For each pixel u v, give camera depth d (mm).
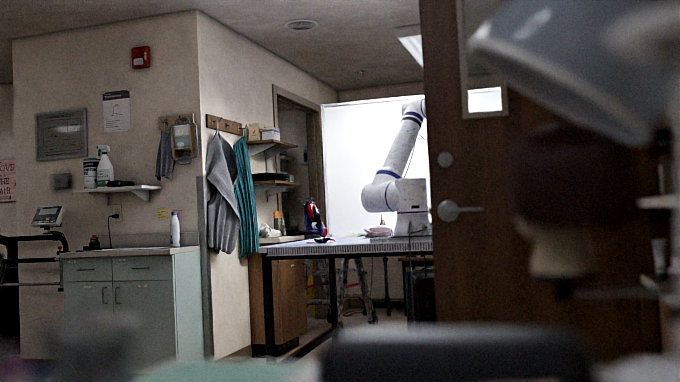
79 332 665
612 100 1007
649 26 539
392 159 3373
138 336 3843
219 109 4374
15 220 5875
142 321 3837
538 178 1089
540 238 1150
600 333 2323
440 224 2489
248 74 4853
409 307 4581
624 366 746
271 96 5252
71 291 3998
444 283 2479
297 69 5870
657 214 2196
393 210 3231
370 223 4473
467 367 743
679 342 742
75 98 4422
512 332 785
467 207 2399
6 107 5941
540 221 1091
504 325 2414
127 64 4300
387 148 4457
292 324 4738
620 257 2312
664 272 1996
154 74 4234
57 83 4471
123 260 3888
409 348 772
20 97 4566
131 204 4262
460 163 2475
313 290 6471
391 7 4307
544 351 726
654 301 2192
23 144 4547
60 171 4444
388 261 6798
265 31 4709
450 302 2470
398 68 6109
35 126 4503
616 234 2318
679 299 741
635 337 2291
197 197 4111
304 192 7930
